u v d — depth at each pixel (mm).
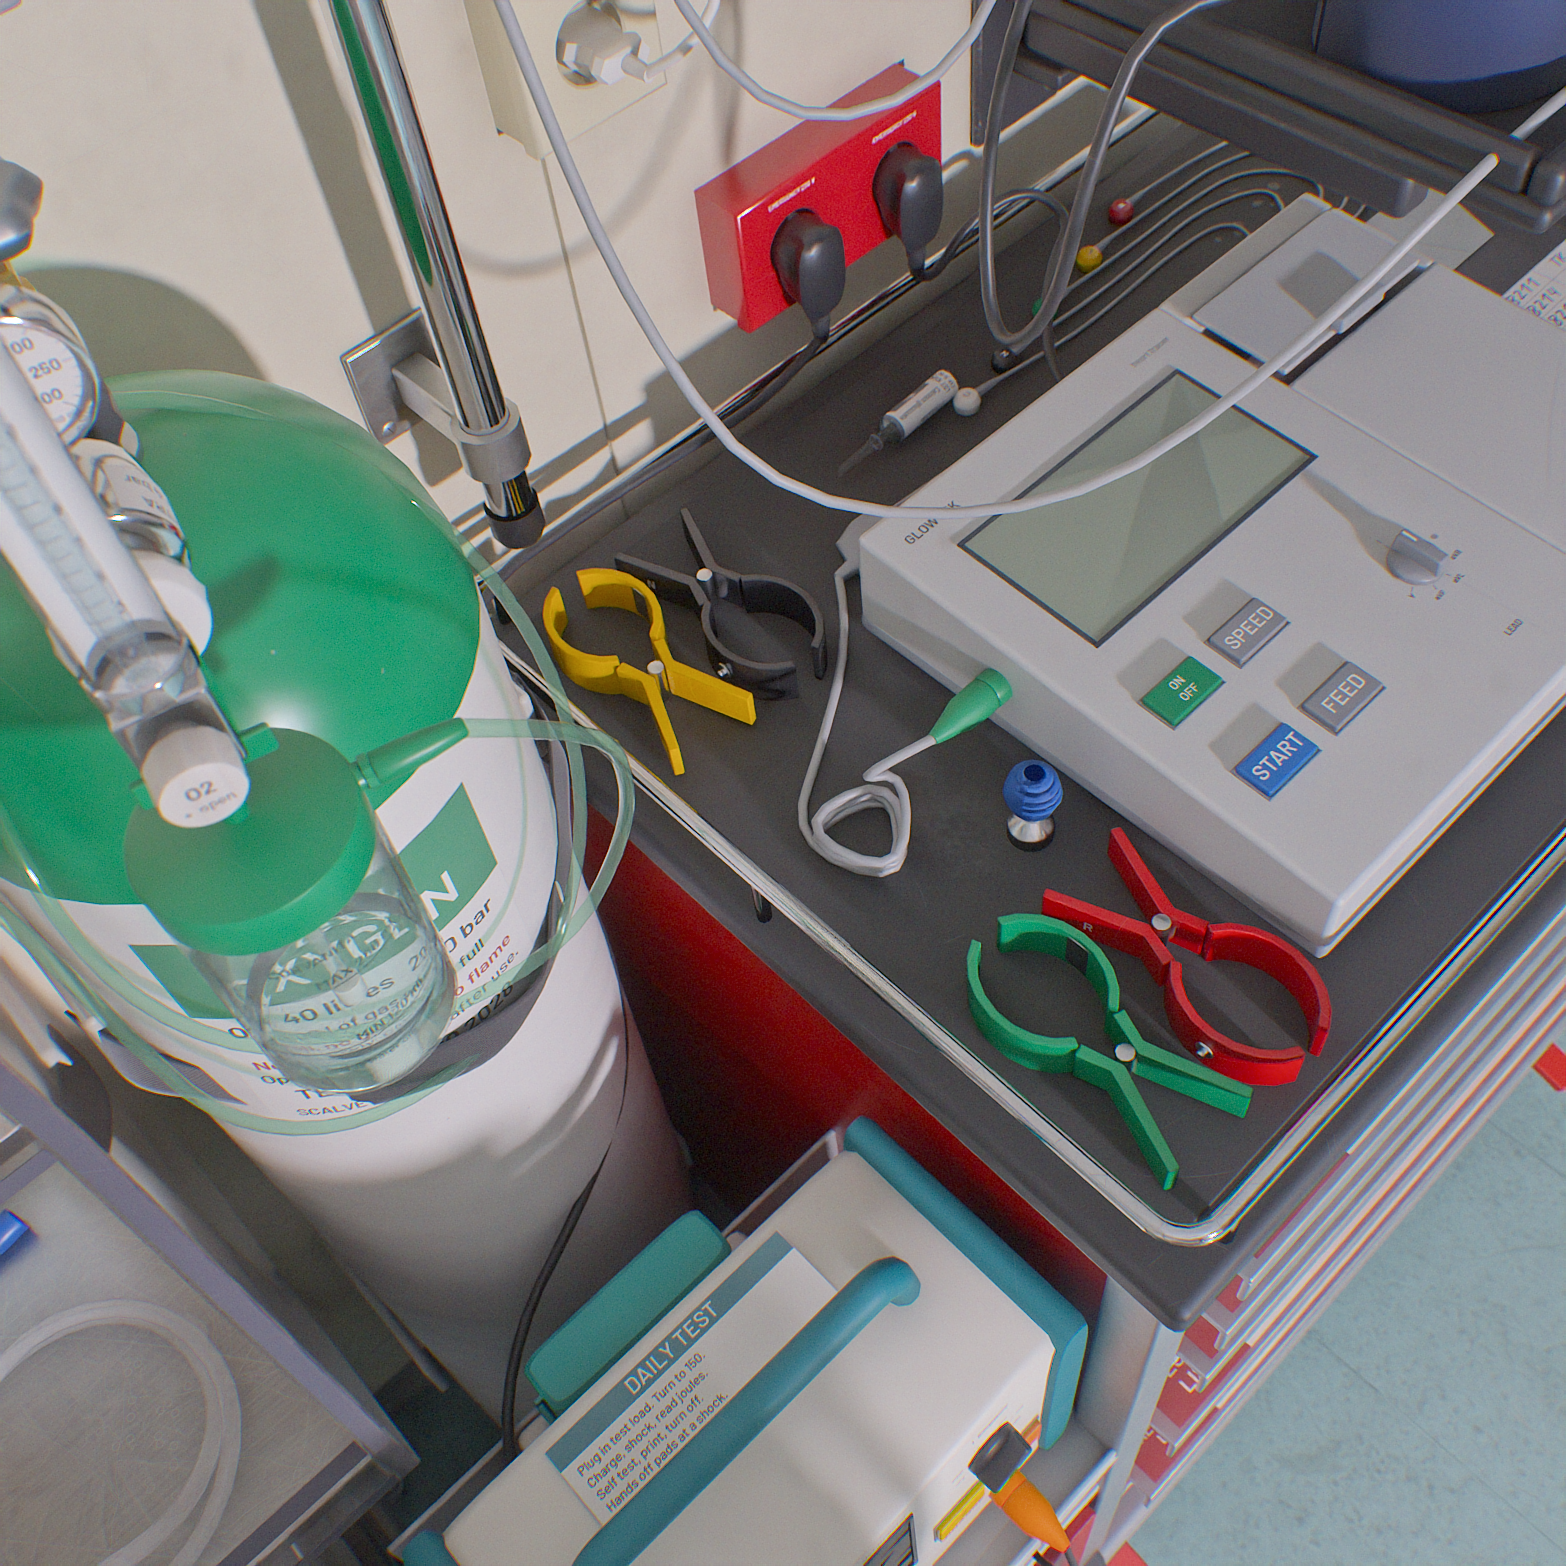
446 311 713
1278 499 827
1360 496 825
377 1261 921
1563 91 591
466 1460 1510
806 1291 781
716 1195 1466
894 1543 760
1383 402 860
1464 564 798
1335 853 714
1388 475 832
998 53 1001
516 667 851
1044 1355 761
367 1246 898
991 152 721
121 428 518
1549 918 763
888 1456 736
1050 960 764
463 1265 917
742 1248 803
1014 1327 766
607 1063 892
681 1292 823
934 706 858
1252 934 732
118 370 714
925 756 840
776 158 907
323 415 619
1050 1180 705
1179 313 904
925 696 863
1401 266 909
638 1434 749
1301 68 621
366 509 593
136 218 680
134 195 673
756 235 896
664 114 850
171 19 643
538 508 826
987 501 835
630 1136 962
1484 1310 1504
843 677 876
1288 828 722
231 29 662
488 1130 808
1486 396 859
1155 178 1105
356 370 799
